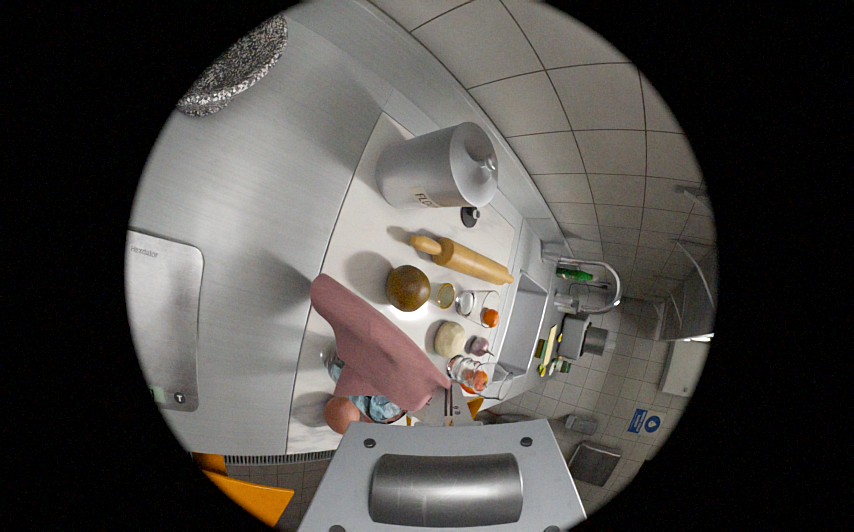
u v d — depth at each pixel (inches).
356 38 10.69
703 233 16.22
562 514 2.09
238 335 10.72
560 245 37.26
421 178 13.11
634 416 45.78
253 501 13.75
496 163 12.41
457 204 13.65
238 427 10.45
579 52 8.29
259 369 11.62
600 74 9.00
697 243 18.40
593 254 37.96
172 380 7.34
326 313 9.87
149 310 6.63
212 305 9.63
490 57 11.29
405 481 2.76
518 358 45.19
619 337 56.68
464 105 15.53
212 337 9.65
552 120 14.86
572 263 38.00
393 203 16.37
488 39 9.92
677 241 20.75
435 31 10.21
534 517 2.20
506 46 10.04
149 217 6.63
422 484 2.71
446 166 11.71
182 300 7.97
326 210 13.63
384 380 8.73
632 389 49.31
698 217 14.80
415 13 9.01
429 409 6.08
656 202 17.35
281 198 11.65
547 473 3.01
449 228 21.44
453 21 9.18
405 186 14.23
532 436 4.01
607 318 60.63
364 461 3.70
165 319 7.29
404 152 13.65
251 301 11.17
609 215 24.19
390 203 16.54
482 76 13.12
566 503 2.27
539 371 48.11
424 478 2.80
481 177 13.09
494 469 2.83
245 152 9.72
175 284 7.67
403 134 16.58
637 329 53.44
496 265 23.91
